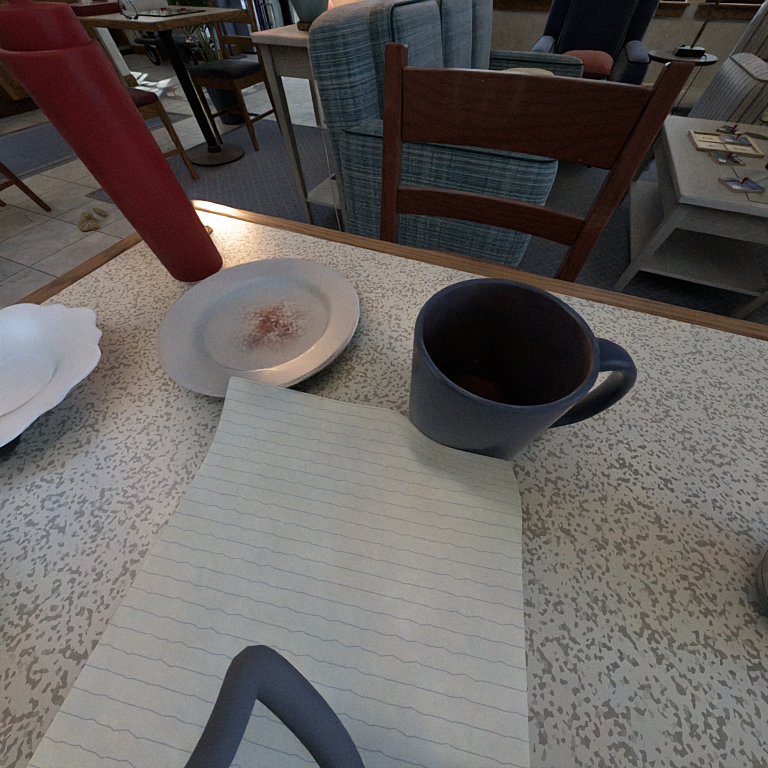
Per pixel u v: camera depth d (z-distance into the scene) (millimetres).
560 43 2192
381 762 121
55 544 166
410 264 319
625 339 257
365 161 1102
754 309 1266
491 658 139
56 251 1619
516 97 403
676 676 136
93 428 207
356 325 240
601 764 121
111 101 193
